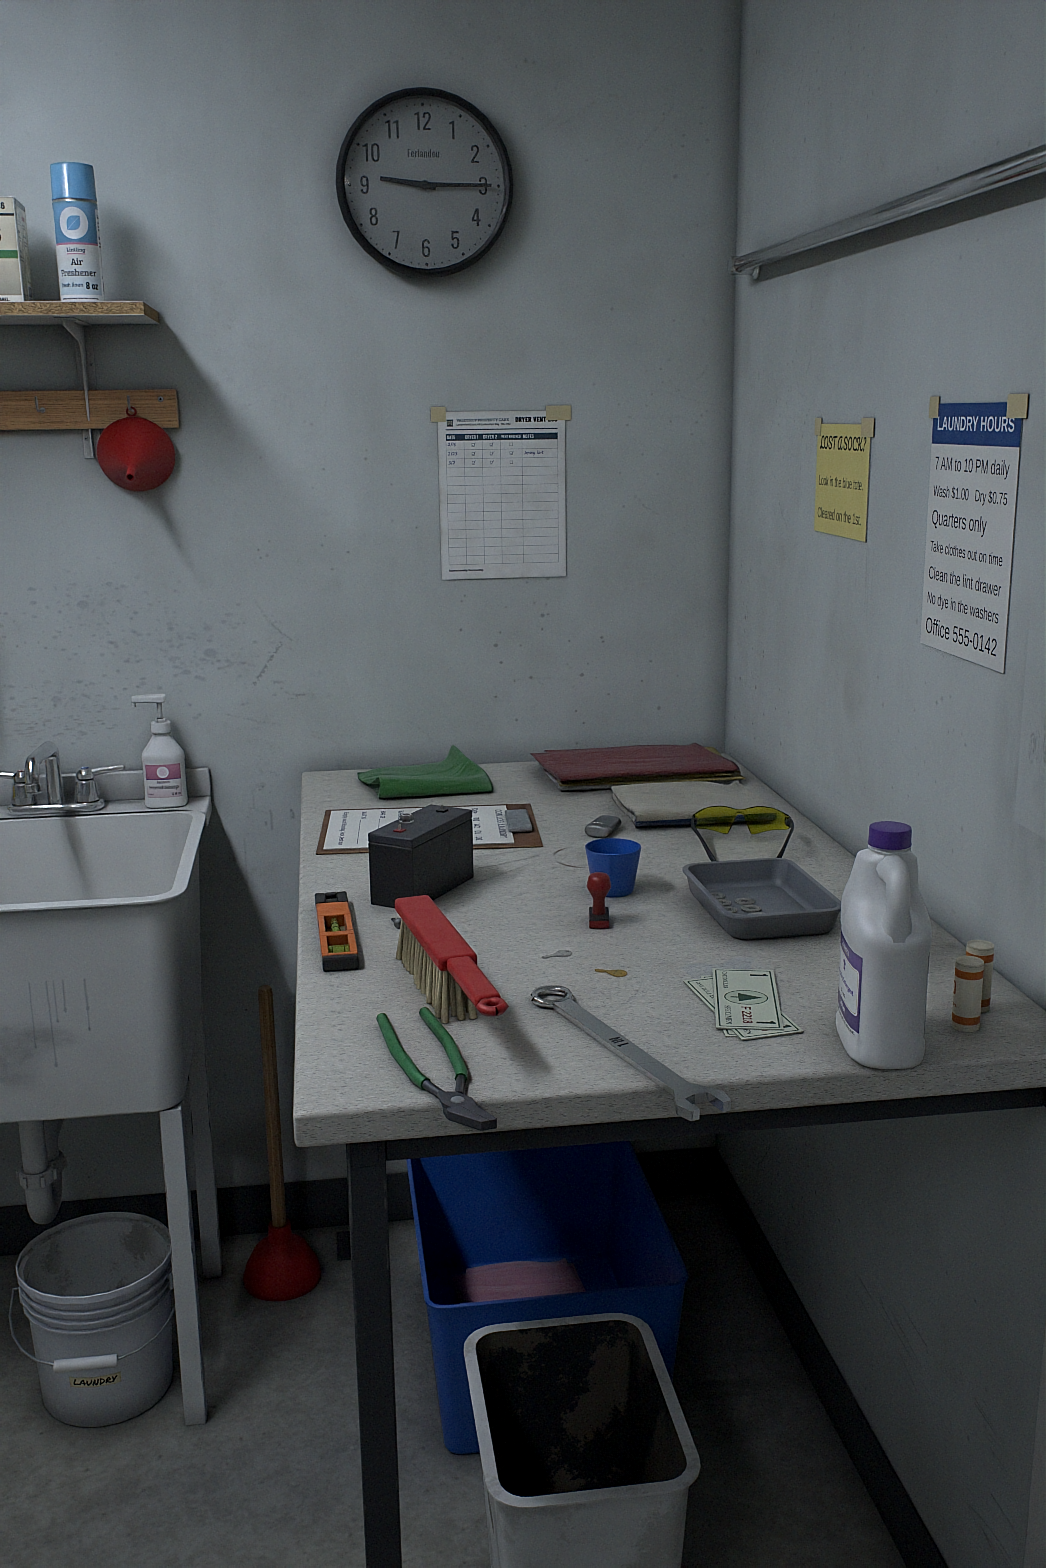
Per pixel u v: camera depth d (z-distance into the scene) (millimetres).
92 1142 2617
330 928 1697
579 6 2266
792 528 2177
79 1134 2610
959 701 1633
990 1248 1620
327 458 2380
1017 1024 1425
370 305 2331
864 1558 1922
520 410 2406
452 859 1841
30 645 2386
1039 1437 1497
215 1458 2122
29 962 1959
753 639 2400
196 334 2304
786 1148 2353
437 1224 2562
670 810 2106
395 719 2505
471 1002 1450
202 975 2569
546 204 2332
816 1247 2225
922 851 1755
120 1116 2613
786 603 2222
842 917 1370
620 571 2498
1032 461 1441
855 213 1870
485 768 2481
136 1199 2653
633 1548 1586
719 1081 1316
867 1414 2037
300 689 2468
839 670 2007
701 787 2231
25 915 1939
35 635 2383
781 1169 2386
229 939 2560
